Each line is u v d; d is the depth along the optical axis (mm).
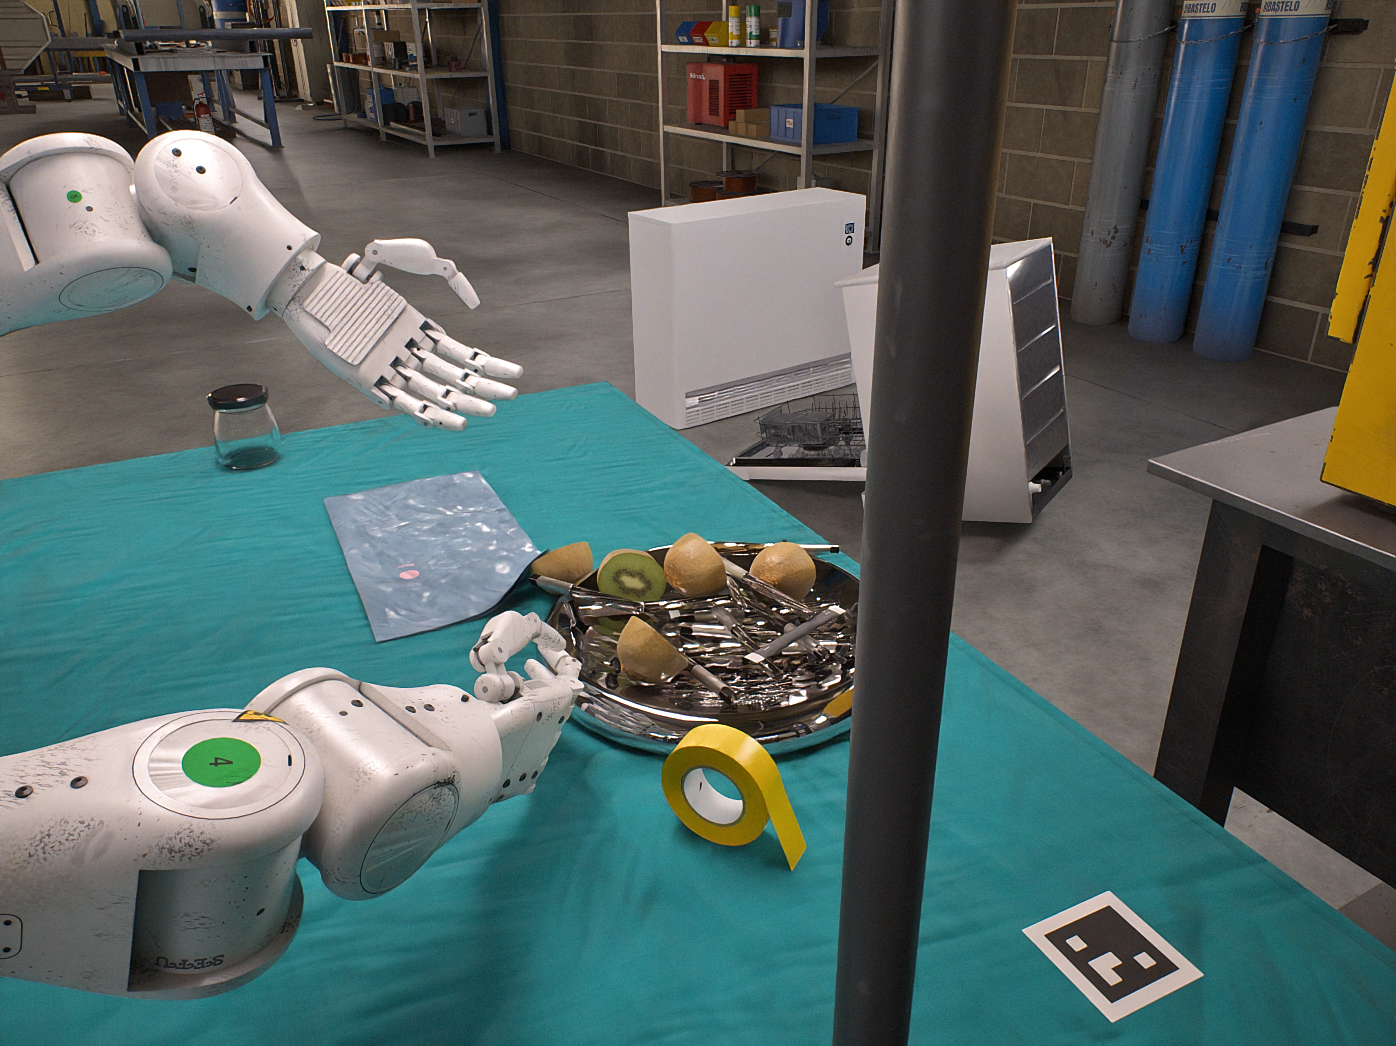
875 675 204
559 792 711
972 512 2555
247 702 810
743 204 3330
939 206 164
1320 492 832
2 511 1133
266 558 1026
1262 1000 557
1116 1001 557
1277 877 634
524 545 1032
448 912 617
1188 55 3727
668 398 3315
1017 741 753
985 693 807
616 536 1058
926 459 182
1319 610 893
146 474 1220
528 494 1154
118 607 944
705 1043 537
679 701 763
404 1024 550
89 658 870
